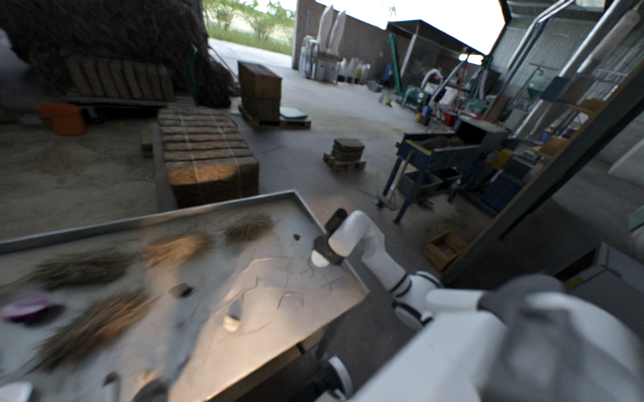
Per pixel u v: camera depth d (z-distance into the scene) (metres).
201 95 3.644
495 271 2.312
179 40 3.099
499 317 0.306
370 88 10.332
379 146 4.484
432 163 2.028
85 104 2.463
